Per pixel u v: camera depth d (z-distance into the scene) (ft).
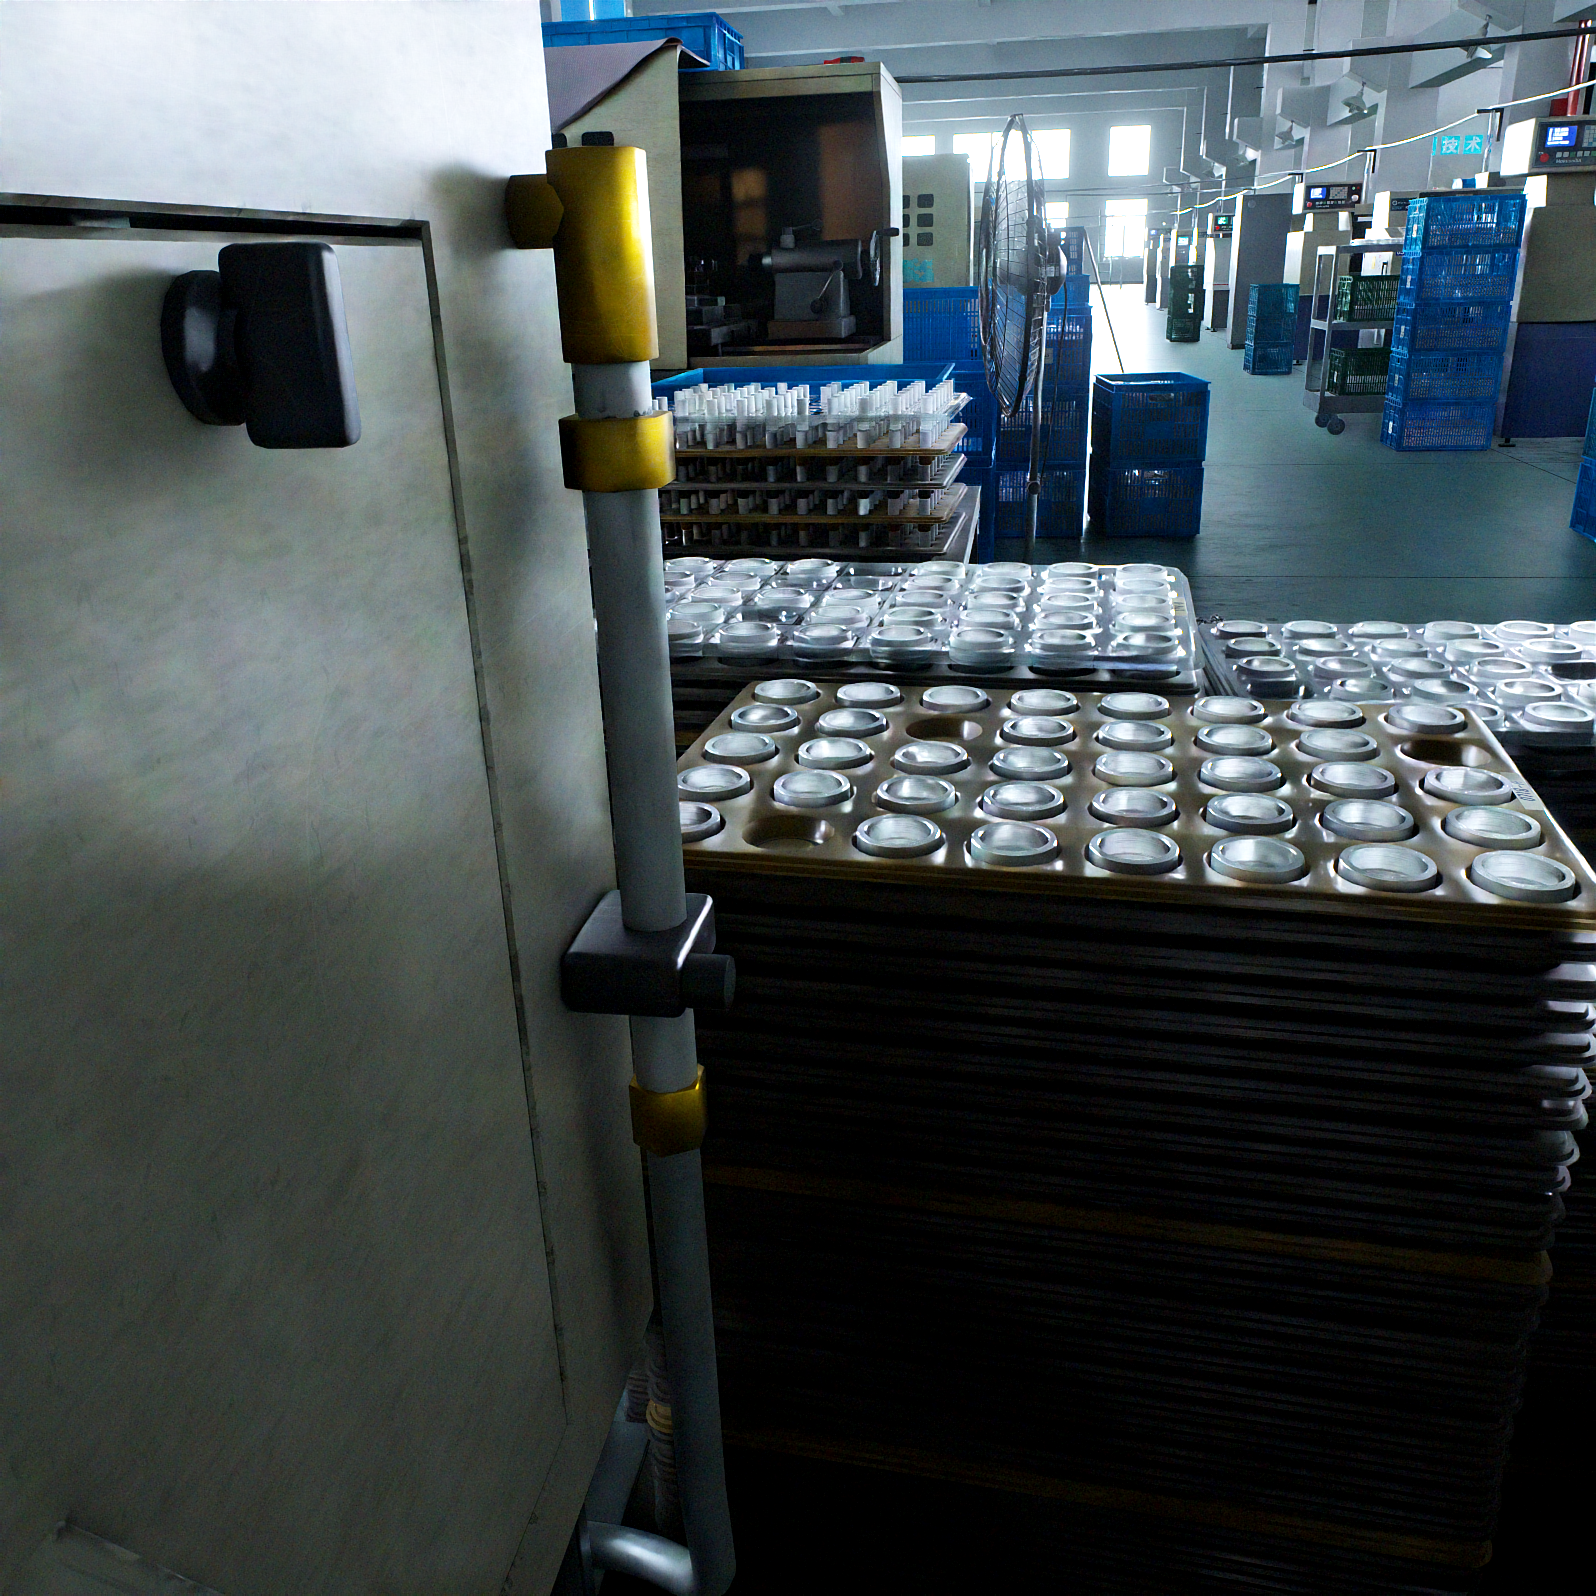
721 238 11.980
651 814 1.389
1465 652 3.330
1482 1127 1.996
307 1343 0.912
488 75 1.152
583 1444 1.528
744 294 12.121
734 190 11.819
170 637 0.743
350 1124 0.963
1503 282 22.496
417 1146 1.074
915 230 19.316
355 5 0.924
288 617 0.862
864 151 11.539
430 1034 1.092
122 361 0.697
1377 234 32.845
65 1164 0.672
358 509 0.949
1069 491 17.023
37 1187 0.653
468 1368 1.190
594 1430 1.568
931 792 2.322
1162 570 3.550
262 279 0.735
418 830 1.059
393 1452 1.047
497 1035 1.235
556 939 1.388
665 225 9.447
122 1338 0.719
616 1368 1.651
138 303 0.708
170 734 0.745
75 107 0.657
